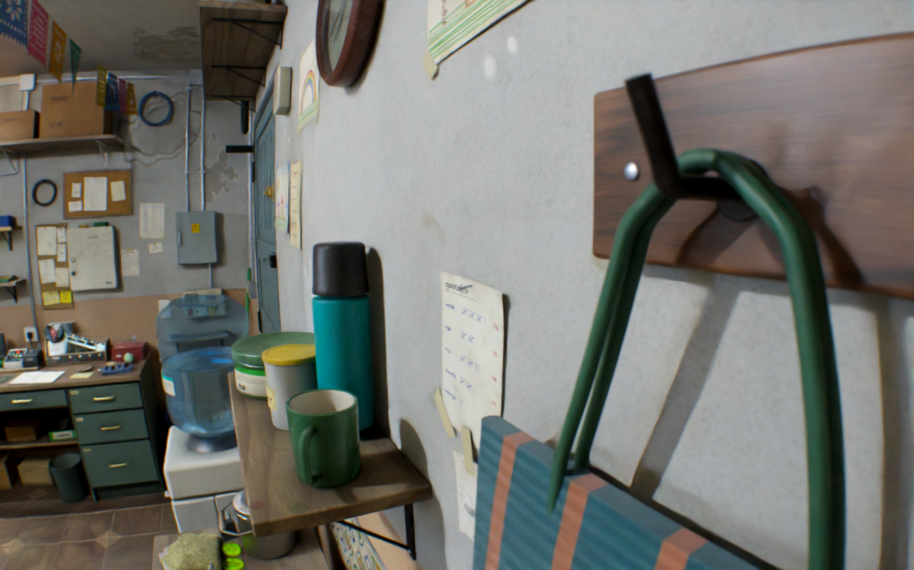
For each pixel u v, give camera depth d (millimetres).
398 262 554
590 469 291
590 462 291
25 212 2240
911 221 118
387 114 559
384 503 494
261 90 1990
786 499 177
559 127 294
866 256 133
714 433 211
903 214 120
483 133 373
